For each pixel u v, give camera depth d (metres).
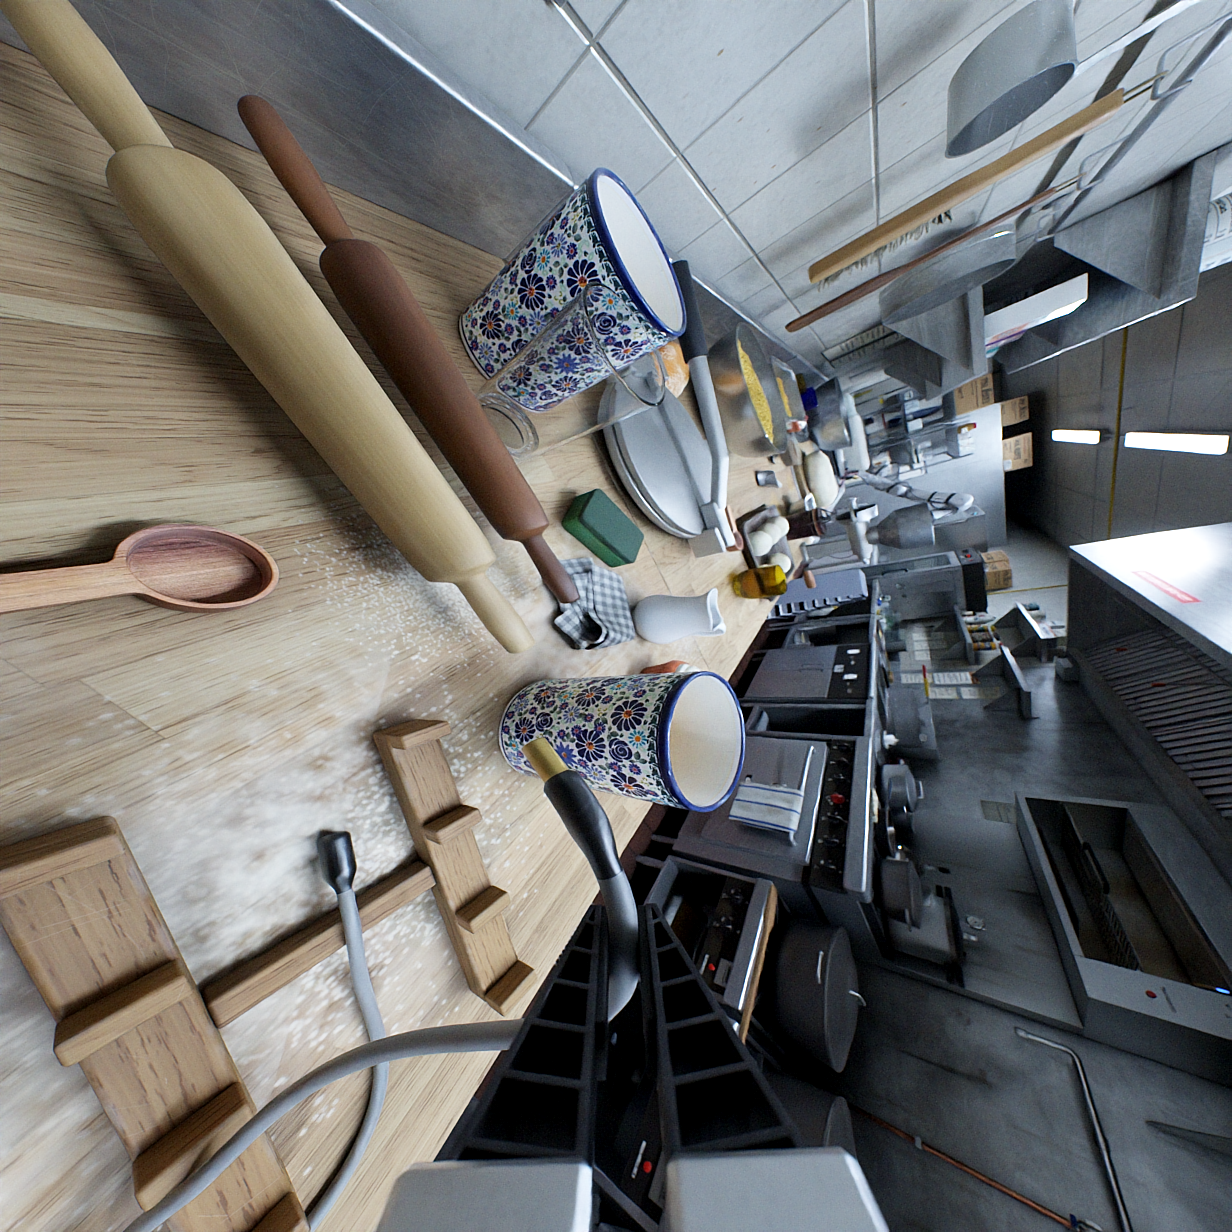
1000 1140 1.187
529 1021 0.075
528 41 0.249
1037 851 1.553
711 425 0.508
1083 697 2.637
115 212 0.193
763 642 3.717
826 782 1.843
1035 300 0.992
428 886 0.247
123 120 0.159
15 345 0.165
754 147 0.390
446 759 0.261
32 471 0.164
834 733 2.630
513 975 0.269
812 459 1.439
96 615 0.172
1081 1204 1.059
